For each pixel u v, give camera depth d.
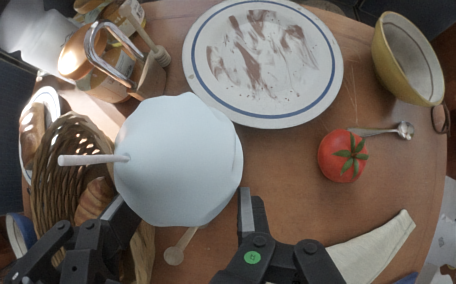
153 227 0.190
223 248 0.200
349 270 0.164
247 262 0.055
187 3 0.229
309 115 0.186
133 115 0.080
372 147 0.196
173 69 0.220
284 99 0.194
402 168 0.189
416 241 0.174
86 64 0.127
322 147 0.173
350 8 0.502
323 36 0.193
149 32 0.229
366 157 0.155
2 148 0.320
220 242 0.201
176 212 0.073
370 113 0.199
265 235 0.067
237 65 0.209
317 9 0.214
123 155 0.054
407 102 0.156
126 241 0.084
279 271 0.058
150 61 0.174
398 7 0.357
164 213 0.072
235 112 0.192
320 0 0.396
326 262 0.050
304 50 0.205
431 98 0.138
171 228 0.206
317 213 0.196
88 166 0.212
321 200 0.196
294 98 0.192
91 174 0.214
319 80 0.191
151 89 0.190
